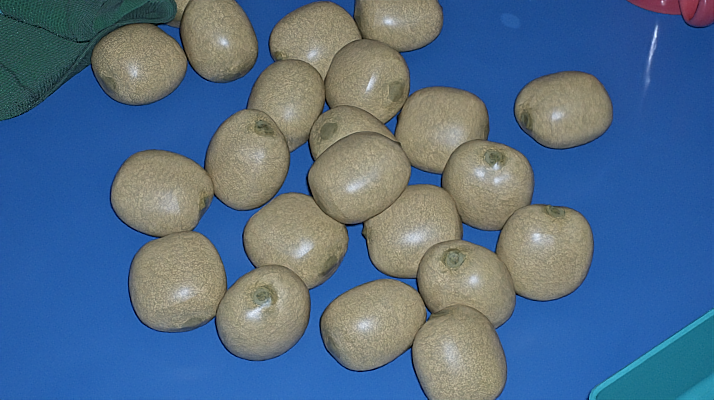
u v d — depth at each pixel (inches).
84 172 34.51
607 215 34.03
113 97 35.33
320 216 31.86
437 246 31.01
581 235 31.37
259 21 37.81
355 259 33.08
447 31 37.73
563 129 34.06
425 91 34.31
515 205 32.63
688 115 36.07
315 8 35.85
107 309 32.08
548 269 31.34
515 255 31.39
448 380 29.40
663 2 38.00
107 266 32.81
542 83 34.53
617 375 28.38
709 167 35.02
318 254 31.54
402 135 34.09
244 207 33.29
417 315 30.29
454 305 30.35
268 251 31.64
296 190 34.31
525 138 35.48
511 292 30.94
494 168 32.33
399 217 31.96
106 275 32.66
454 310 30.10
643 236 33.67
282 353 30.94
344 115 33.09
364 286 30.46
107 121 35.53
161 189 32.25
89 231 33.42
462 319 29.76
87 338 31.60
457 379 29.37
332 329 30.14
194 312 30.84
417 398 30.83
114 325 31.82
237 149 32.66
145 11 35.92
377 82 34.01
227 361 31.31
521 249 31.29
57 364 31.17
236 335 30.06
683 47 37.54
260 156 32.56
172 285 30.67
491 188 32.33
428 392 29.79
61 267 32.77
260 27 37.67
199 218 32.78
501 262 30.91
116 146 35.04
